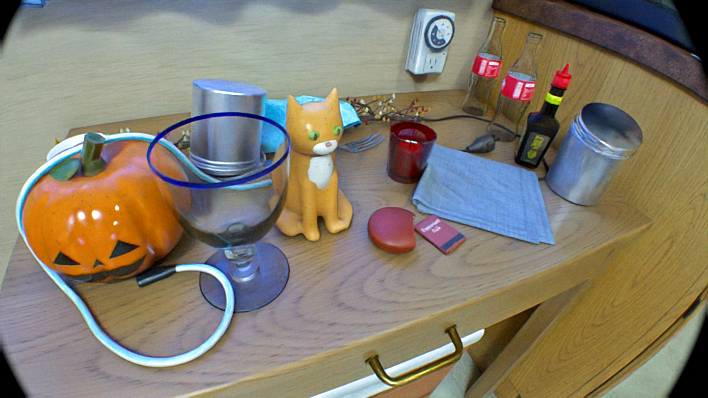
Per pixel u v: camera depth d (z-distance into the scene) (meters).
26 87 0.435
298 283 0.300
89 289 0.272
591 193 0.414
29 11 0.376
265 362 0.242
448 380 0.905
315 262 0.321
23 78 0.425
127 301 0.268
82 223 0.224
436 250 0.346
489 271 0.328
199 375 0.229
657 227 0.445
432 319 0.285
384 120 0.533
